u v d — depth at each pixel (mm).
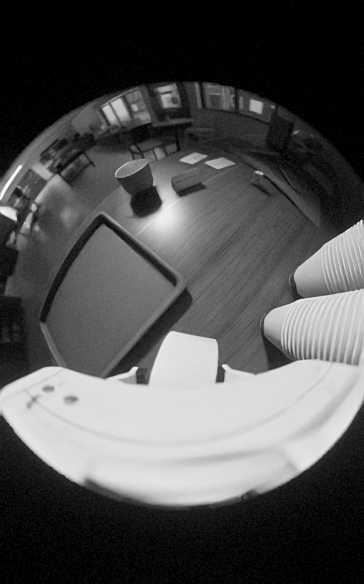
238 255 231
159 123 701
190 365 97
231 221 239
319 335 64
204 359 101
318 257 115
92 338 250
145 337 238
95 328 251
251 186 242
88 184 1636
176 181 236
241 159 256
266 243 226
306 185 213
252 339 213
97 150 2096
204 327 227
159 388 61
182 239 248
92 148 2349
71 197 1682
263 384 53
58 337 267
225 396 50
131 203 277
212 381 87
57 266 296
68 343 260
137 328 238
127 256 256
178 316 234
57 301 278
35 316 301
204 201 251
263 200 235
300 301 118
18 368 1098
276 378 55
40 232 1774
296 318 105
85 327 255
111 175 1547
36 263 1627
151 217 263
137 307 242
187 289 237
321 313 71
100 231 276
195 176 238
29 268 1694
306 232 213
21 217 1104
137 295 245
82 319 258
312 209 209
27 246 1901
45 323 282
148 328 214
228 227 239
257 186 235
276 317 154
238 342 216
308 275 143
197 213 250
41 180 2212
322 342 60
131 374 91
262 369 203
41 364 1387
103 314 251
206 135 1228
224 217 242
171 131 1409
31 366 1469
